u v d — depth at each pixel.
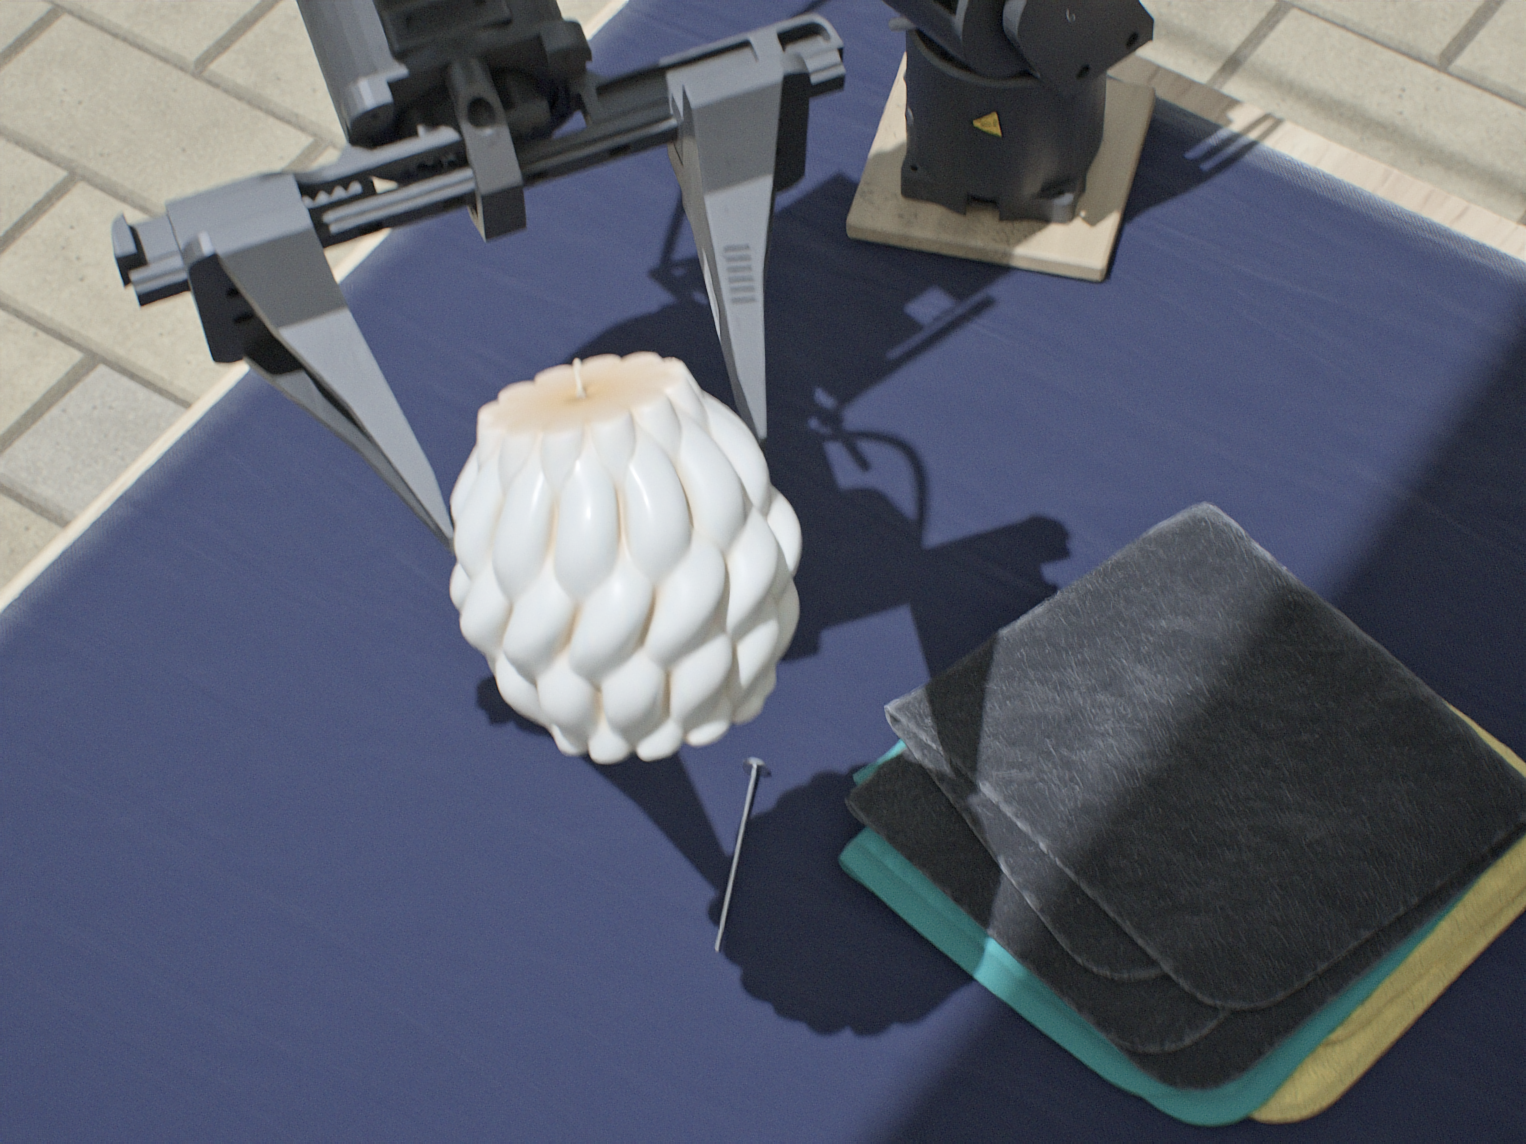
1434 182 2.193
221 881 1.061
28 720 1.096
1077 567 1.122
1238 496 1.137
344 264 1.206
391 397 0.863
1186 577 1.087
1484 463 1.142
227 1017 1.033
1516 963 1.033
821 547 1.129
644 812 1.071
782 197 1.218
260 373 0.907
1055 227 1.194
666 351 1.178
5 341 2.143
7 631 1.117
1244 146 1.226
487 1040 1.027
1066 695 1.067
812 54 0.902
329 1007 1.034
